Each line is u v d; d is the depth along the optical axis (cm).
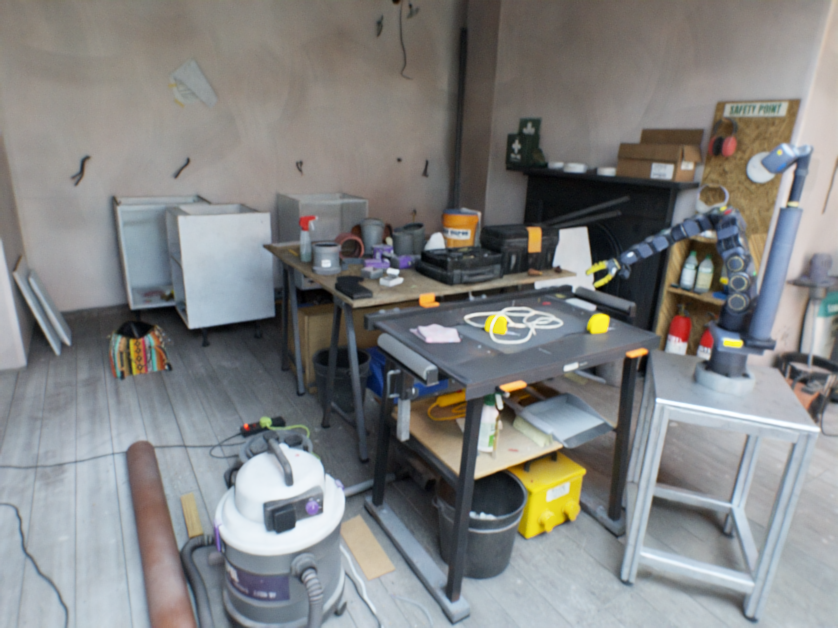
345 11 442.9
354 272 245.5
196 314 338.4
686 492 198.8
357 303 201.4
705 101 286.2
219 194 431.7
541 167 378.7
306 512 139.6
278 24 418.9
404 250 271.4
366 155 489.0
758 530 200.8
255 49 415.3
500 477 187.8
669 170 289.6
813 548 192.7
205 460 229.6
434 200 541.8
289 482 138.8
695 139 292.4
